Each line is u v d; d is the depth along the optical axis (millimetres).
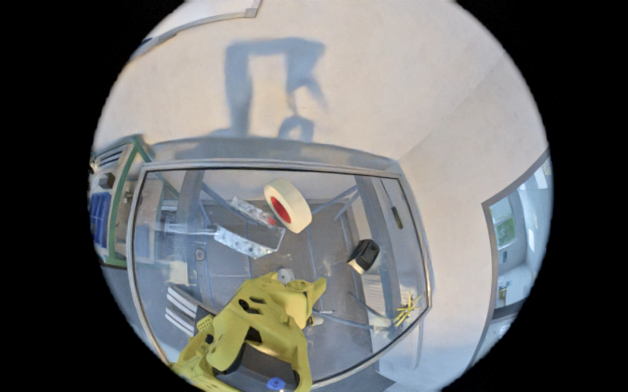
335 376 135
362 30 167
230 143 468
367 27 155
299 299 88
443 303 376
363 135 589
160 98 140
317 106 417
